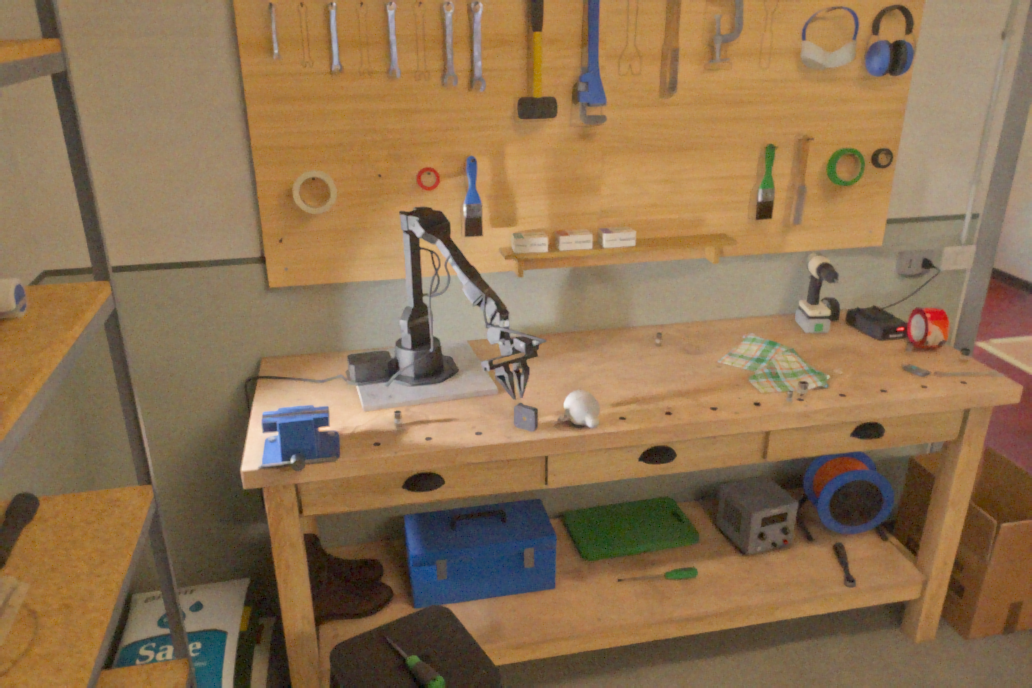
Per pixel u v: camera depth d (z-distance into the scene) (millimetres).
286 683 2412
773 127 2394
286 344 2379
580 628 2269
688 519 2697
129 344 2285
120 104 2050
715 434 2026
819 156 2460
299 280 2279
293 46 2049
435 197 2268
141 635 2155
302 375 2258
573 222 2380
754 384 2185
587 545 2569
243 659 2240
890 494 2551
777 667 2461
